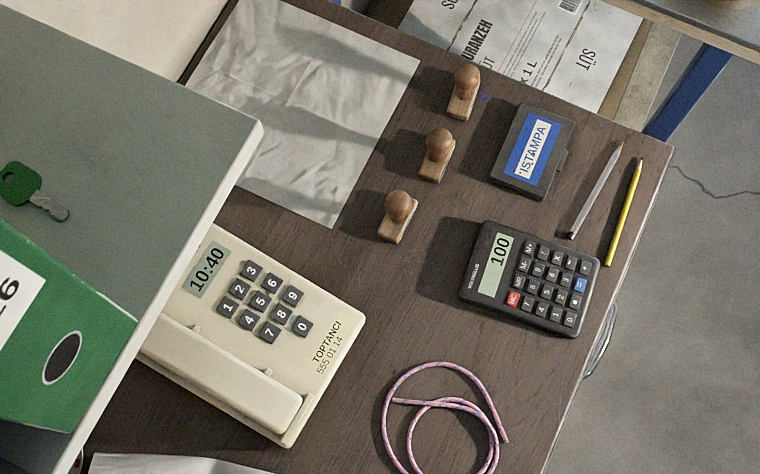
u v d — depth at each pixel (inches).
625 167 39.71
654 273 68.69
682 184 71.13
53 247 19.08
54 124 20.04
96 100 20.24
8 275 12.61
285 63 41.31
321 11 42.32
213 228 36.46
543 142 39.42
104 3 32.37
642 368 66.26
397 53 41.55
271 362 35.54
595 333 37.23
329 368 35.85
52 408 16.23
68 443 17.74
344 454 35.59
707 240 69.58
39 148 19.85
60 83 20.38
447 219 38.88
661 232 69.79
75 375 16.54
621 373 66.14
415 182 39.45
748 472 63.82
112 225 19.25
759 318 67.54
